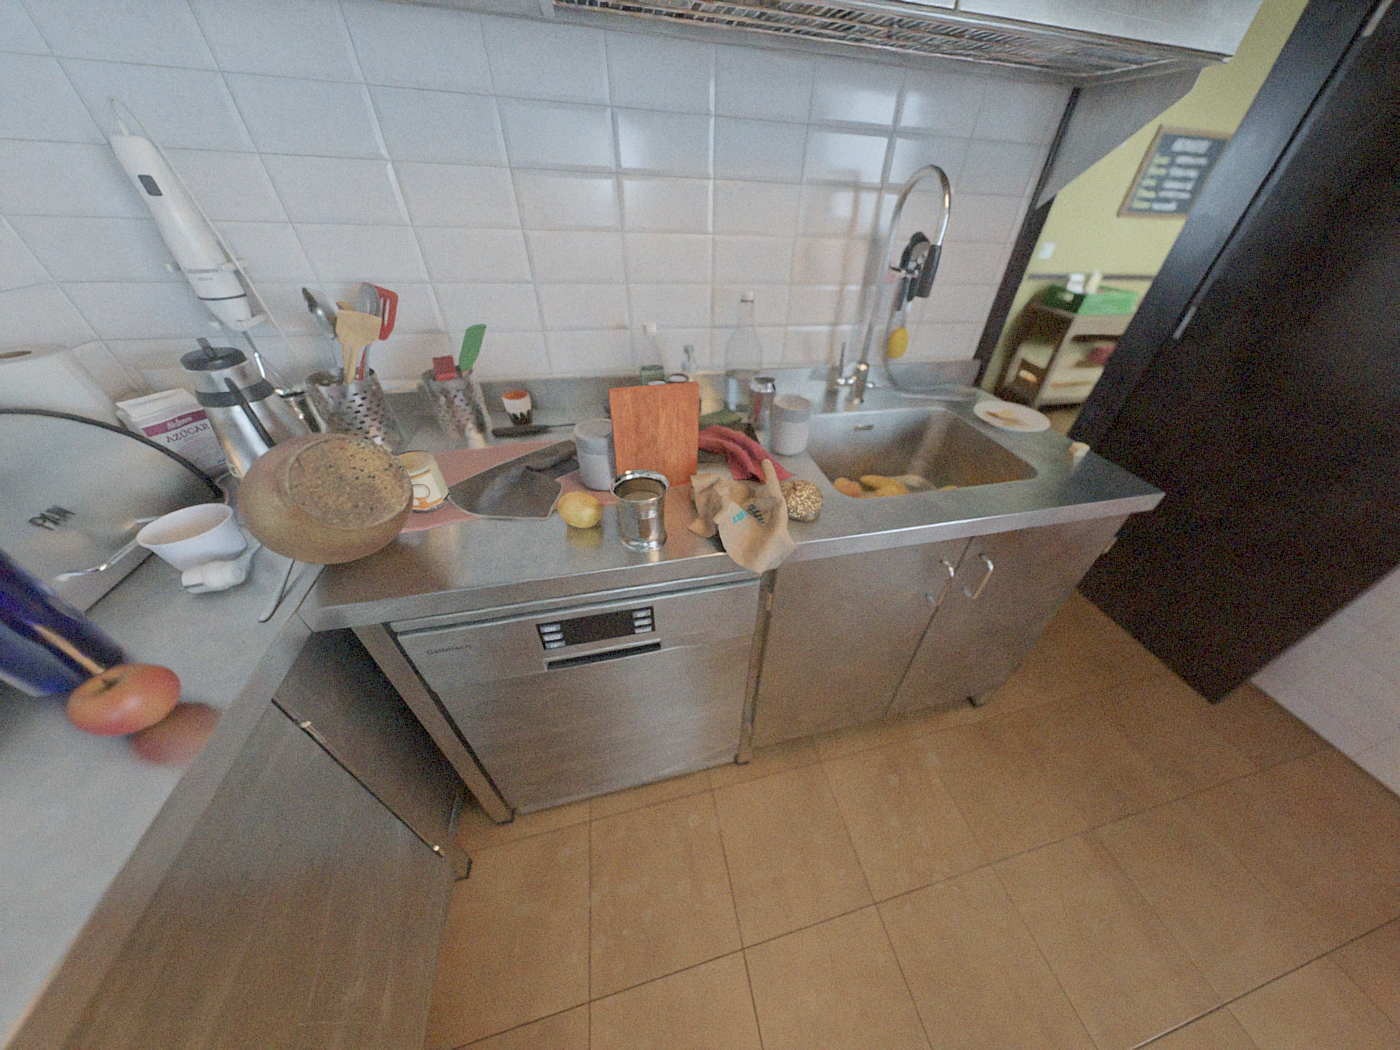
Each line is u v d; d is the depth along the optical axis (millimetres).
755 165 947
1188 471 1530
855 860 1150
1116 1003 967
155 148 692
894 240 1010
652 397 739
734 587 803
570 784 1098
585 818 1196
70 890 359
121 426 754
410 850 814
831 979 976
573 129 843
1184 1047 921
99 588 585
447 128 802
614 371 1135
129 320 851
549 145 849
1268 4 2398
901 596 951
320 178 800
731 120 894
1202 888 1136
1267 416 1330
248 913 492
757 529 747
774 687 1051
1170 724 1490
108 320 843
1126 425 1698
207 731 462
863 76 902
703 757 1192
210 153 752
